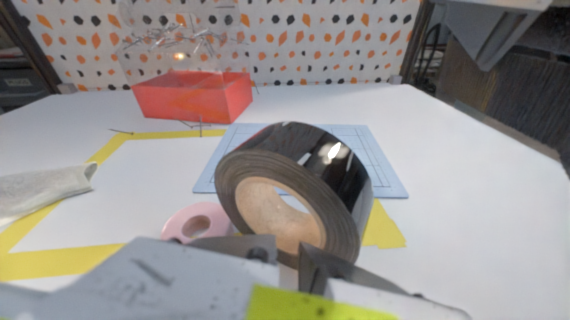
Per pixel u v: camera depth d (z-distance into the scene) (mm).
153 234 236
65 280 196
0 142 402
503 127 2266
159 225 246
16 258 214
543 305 179
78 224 248
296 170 128
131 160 353
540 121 108
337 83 710
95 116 499
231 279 52
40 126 457
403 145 390
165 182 308
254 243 90
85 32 565
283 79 686
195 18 569
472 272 202
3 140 408
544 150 1896
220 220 221
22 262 210
